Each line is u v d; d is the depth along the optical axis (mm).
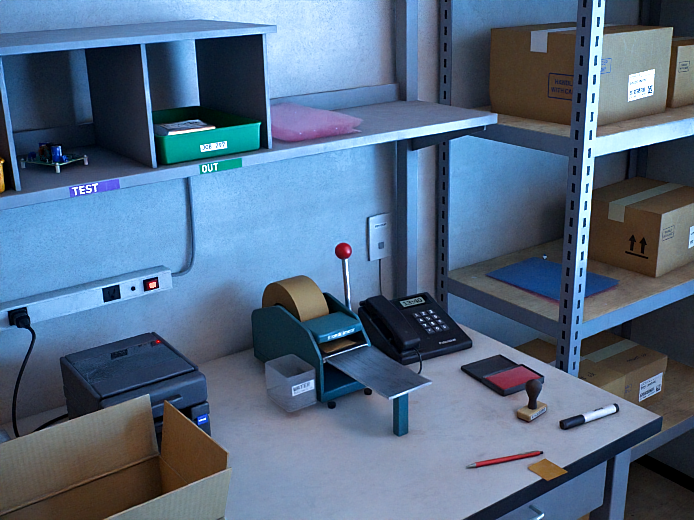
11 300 1603
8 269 1586
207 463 1168
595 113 1745
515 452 1506
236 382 1785
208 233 1819
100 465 1231
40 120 1550
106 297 1677
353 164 1999
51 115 1559
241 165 1456
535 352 2328
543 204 2437
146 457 1272
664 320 2734
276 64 1809
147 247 1743
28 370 1661
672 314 2704
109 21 1577
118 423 1238
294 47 1824
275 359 1795
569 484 1536
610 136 1798
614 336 2505
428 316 1958
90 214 1653
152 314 1790
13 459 1151
